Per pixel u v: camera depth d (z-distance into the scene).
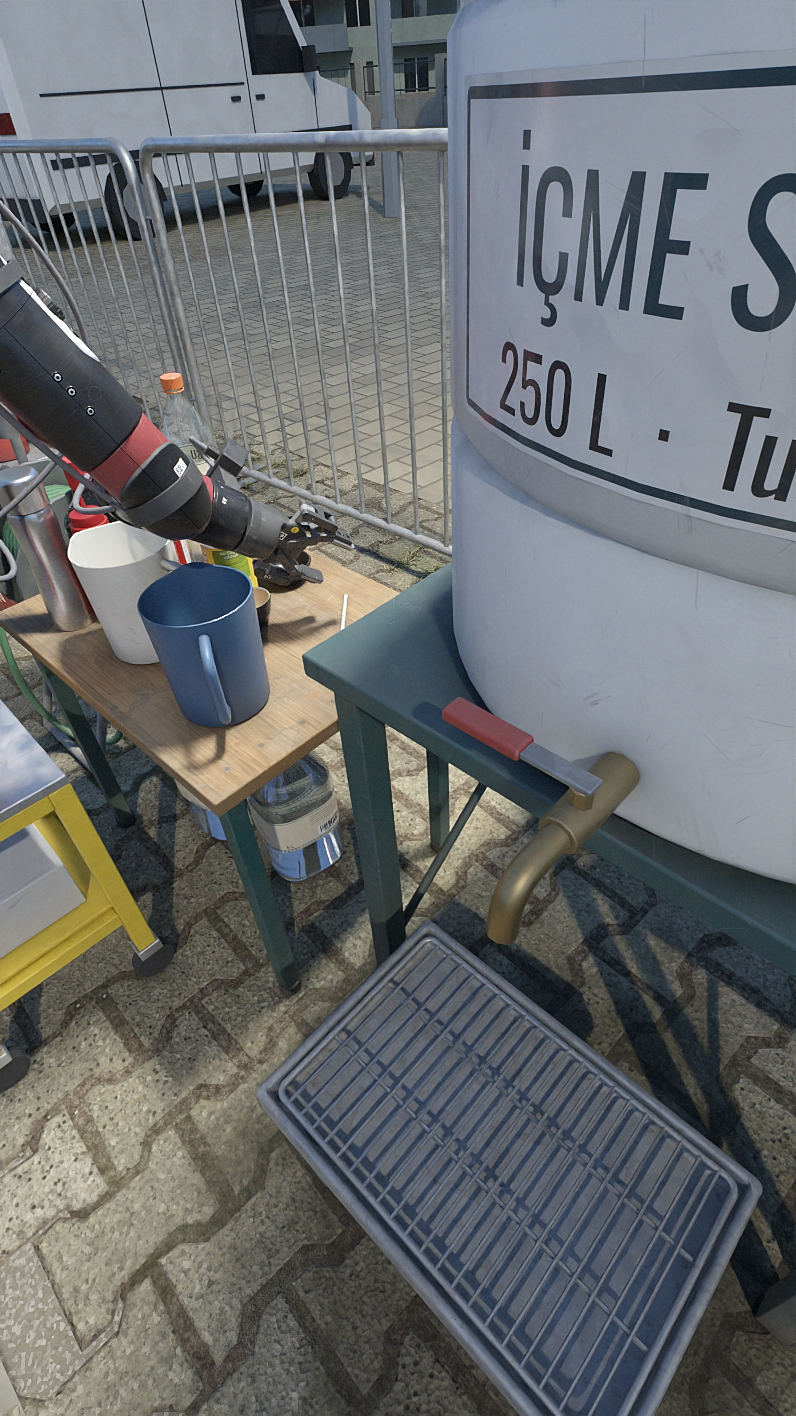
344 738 0.828
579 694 0.501
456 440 0.584
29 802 0.914
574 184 0.337
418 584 0.842
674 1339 0.627
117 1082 1.127
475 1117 0.803
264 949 1.286
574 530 0.445
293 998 1.213
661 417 0.354
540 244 0.369
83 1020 1.205
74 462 0.669
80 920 1.099
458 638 0.683
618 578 0.424
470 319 0.465
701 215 0.298
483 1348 0.628
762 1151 1.005
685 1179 0.714
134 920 1.151
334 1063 0.856
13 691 1.902
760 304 0.299
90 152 2.231
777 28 0.252
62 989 1.249
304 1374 0.857
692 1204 0.730
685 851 0.535
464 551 0.595
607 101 0.306
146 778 1.632
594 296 0.352
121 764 1.668
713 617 0.394
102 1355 0.881
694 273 0.311
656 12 0.277
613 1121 0.792
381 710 0.693
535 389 0.414
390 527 2.169
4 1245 0.972
